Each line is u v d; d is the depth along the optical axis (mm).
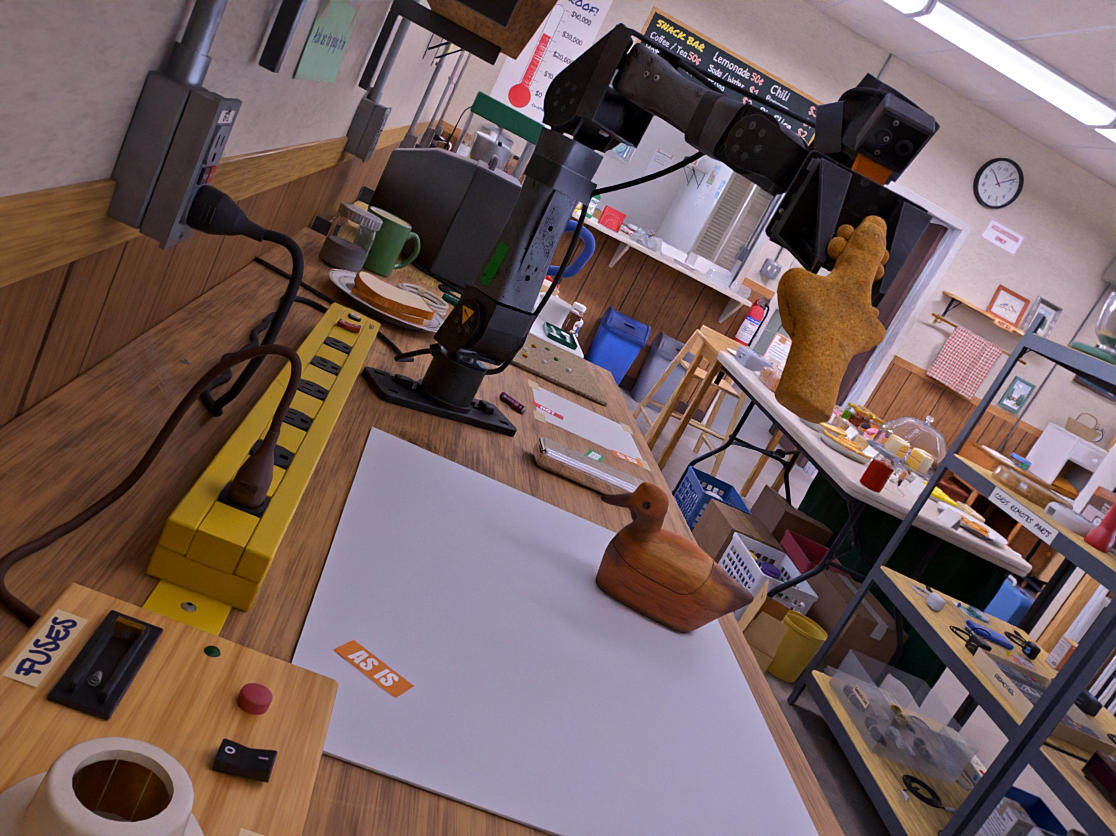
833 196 678
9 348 585
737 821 616
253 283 1229
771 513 4494
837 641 3597
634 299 6512
